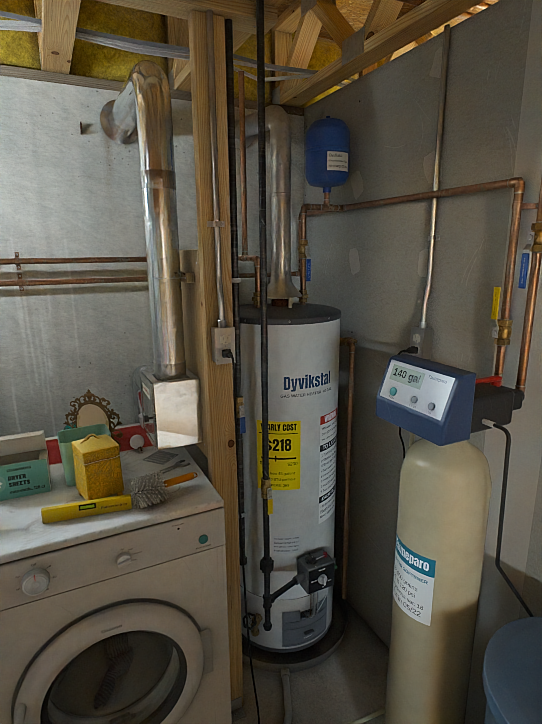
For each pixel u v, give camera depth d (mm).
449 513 1134
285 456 1729
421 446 1207
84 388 1951
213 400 1436
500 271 1304
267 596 1633
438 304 1524
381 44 1482
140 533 1241
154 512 1275
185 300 1538
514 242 1200
